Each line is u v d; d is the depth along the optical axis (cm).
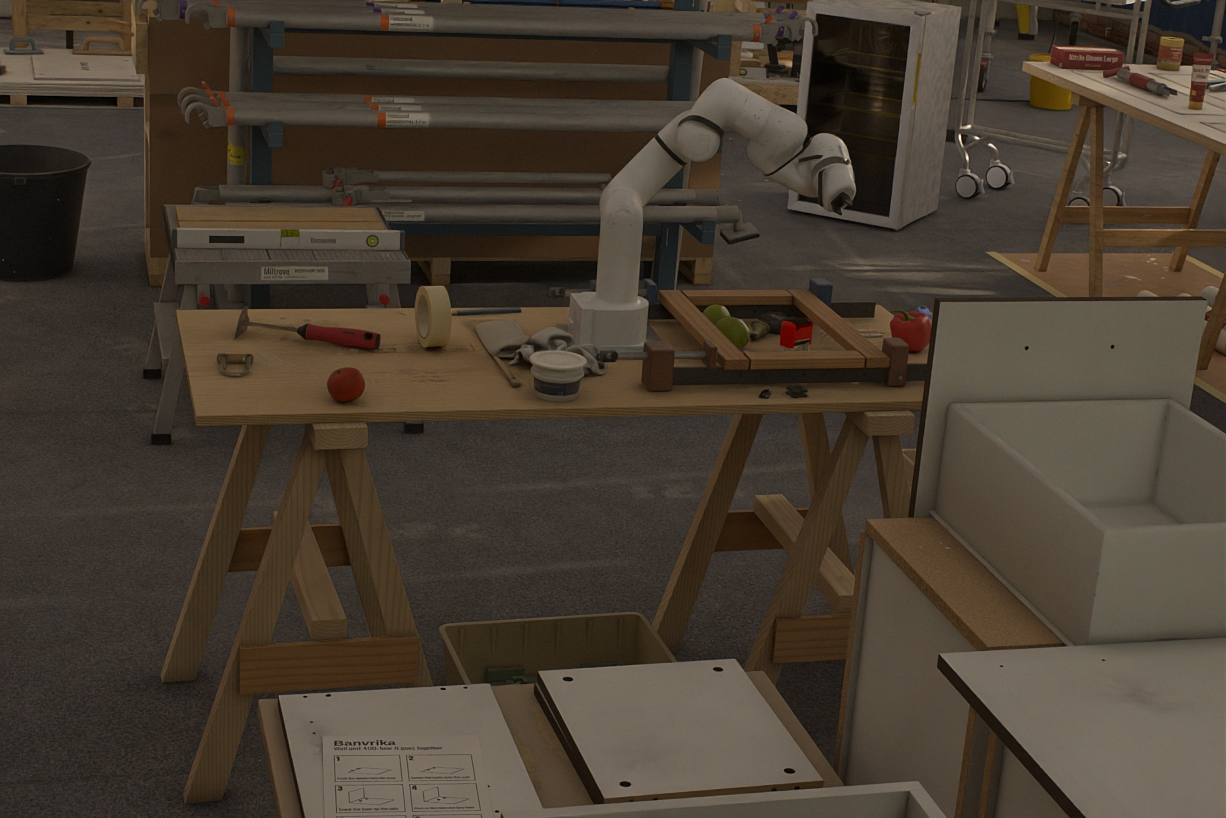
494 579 466.5
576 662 421.9
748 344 397.4
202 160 659.9
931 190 838.8
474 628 413.4
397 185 679.1
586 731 277.2
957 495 272.7
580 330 383.9
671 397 363.5
